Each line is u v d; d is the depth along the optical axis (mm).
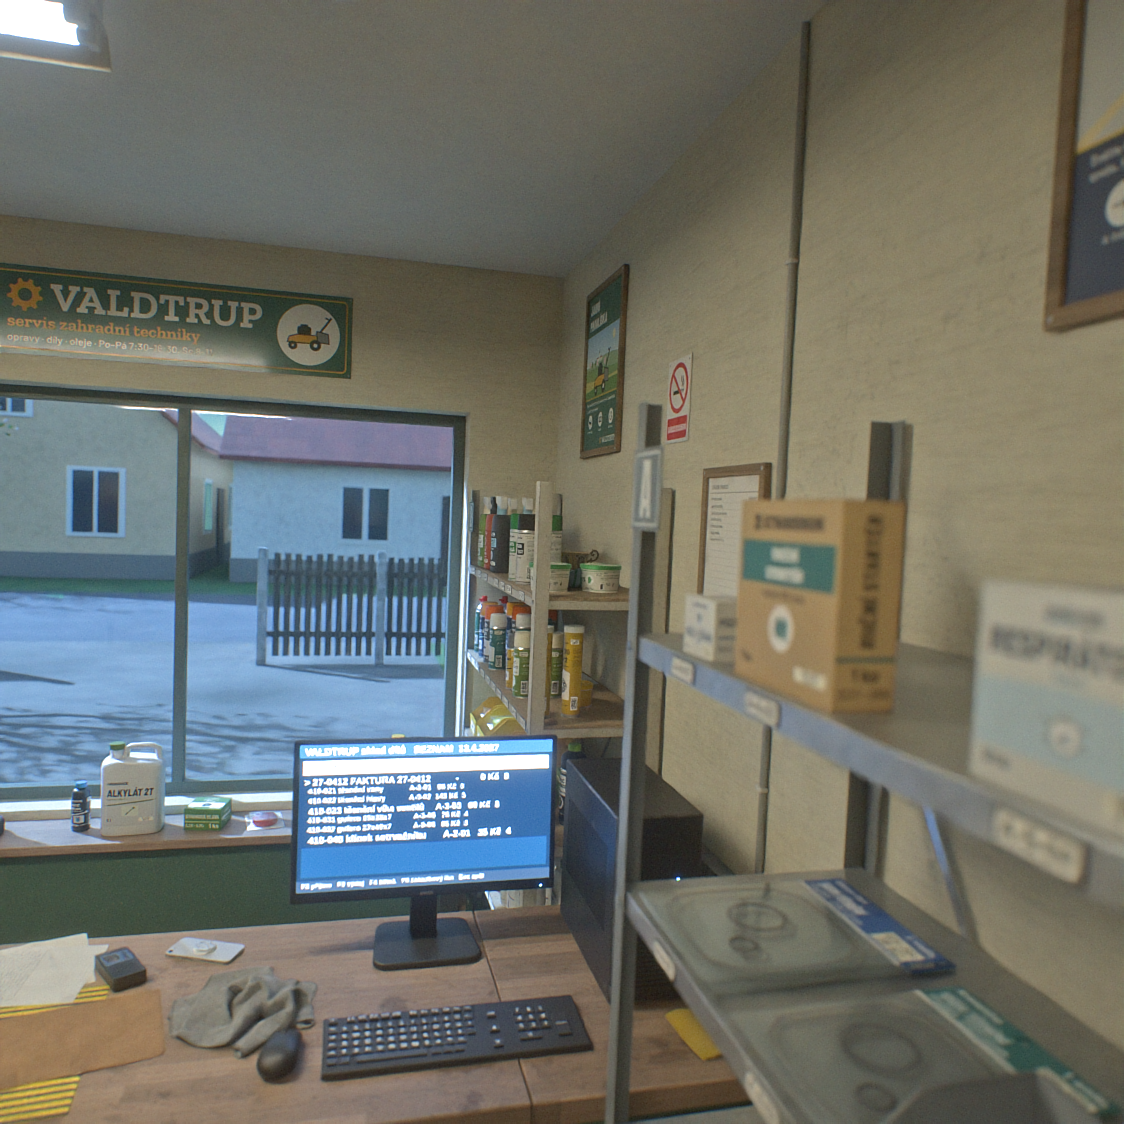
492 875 1795
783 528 825
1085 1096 792
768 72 1732
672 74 1794
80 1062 1358
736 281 1850
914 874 1224
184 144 2253
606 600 2134
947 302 1190
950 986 973
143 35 1730
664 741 2186
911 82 1282
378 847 1739
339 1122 1254
